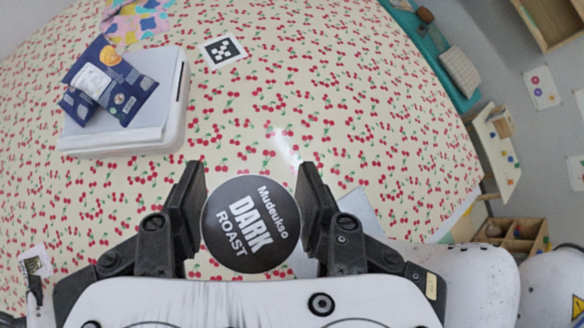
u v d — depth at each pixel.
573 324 0.058
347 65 0.451
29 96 0.341
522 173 1.006
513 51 0.681
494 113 0.907
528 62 0.630
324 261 0.088
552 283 0.083
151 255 0.061
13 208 0.321
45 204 0.340
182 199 0.081
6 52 0.310
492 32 0.730
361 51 0.461
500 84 0.884
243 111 0.411
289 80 0.428
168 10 0.405
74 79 0.216
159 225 0.073
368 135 0.443
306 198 0.098
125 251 0.067
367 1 0.486
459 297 0.113
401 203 0.443
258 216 0.103
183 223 0.081
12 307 0.297
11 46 0.311
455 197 0.470
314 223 0.088
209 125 0.401
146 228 0.072
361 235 0.074
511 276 0.095
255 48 0.425
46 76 0.351
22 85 0.336
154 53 0.325
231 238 0.101
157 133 0.306
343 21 0.463
